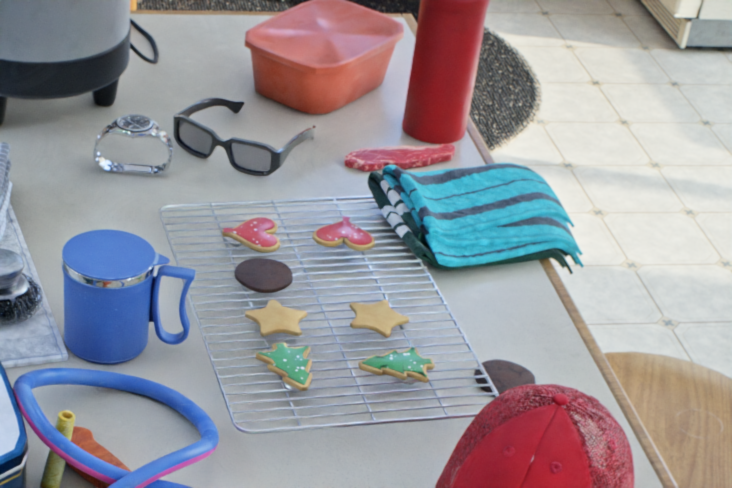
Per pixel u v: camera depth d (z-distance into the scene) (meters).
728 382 2.067
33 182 1.770
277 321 1.543
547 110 4.099
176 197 1.768
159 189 1.779
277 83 1.947
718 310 3.394
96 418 1.442
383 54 1.981
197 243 1.659
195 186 1.790
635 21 4.617
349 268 1.677
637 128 4.059
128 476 1.283
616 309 3.366
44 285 1.608
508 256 1.694
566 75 4.280
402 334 1.586
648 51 4.452
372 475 1.407
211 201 1.766
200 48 2.080
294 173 1.832
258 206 1.729
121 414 1.449
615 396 1.531
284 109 1.959
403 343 1.574
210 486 1.378
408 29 2.181
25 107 1.912
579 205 3.712
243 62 2.056
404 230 1.690
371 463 1.420
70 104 1.926
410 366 1.499
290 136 1.903
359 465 1.417
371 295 1.639
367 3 4.543
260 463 1.408
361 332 1.551
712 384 2.062
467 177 1.779
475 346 1.579
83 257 1.463
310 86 1.918
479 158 1.896
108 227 1.706
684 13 4.364
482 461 1.273
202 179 1.804
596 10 4.658
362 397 1.471
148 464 1.295
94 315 1.470
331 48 1.938
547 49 4.406
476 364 1.555
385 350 1.562
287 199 1.749
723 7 4.369
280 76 1.936
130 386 1.466
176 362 1.520
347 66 1.911
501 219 1.720
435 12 1.821
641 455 1.459
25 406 1.327
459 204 1.739
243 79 2.017
